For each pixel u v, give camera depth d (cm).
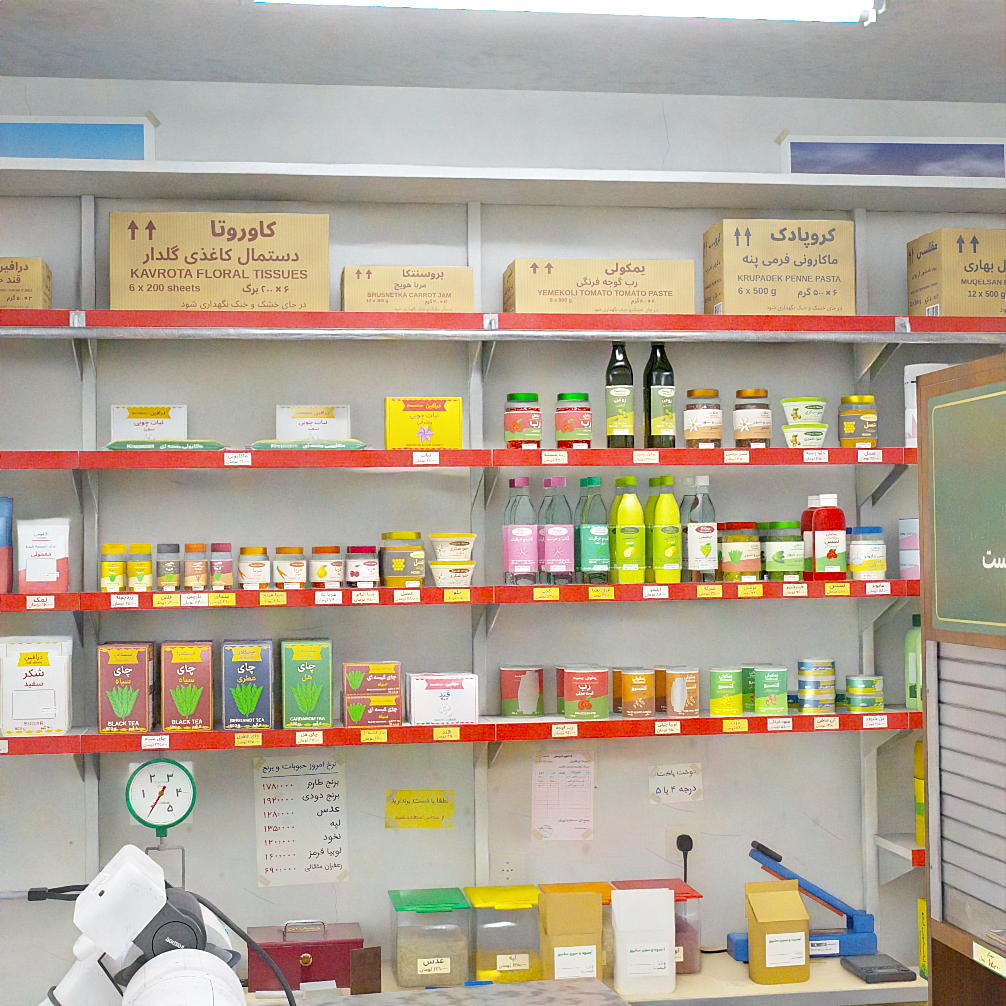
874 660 410.8
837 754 413.9
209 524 391.9
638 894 364.0
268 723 367.2
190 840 391.0
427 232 401.1
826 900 394.8
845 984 370.3
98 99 392.7
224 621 391.7
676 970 379.2
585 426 380.1
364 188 383.8
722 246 386.9
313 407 389.4
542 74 394.1
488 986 324.6
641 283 381.5
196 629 390.8
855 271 413.1
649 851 406.5
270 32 359.8
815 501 395.7
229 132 396.9
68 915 384.8
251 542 393.1
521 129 406.9
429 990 322.2
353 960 356.8
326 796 395.6
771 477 411.6
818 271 389.2
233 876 392.2
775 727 381.3
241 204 395.0
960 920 259.0
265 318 367.4
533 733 373.3
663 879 398.8
